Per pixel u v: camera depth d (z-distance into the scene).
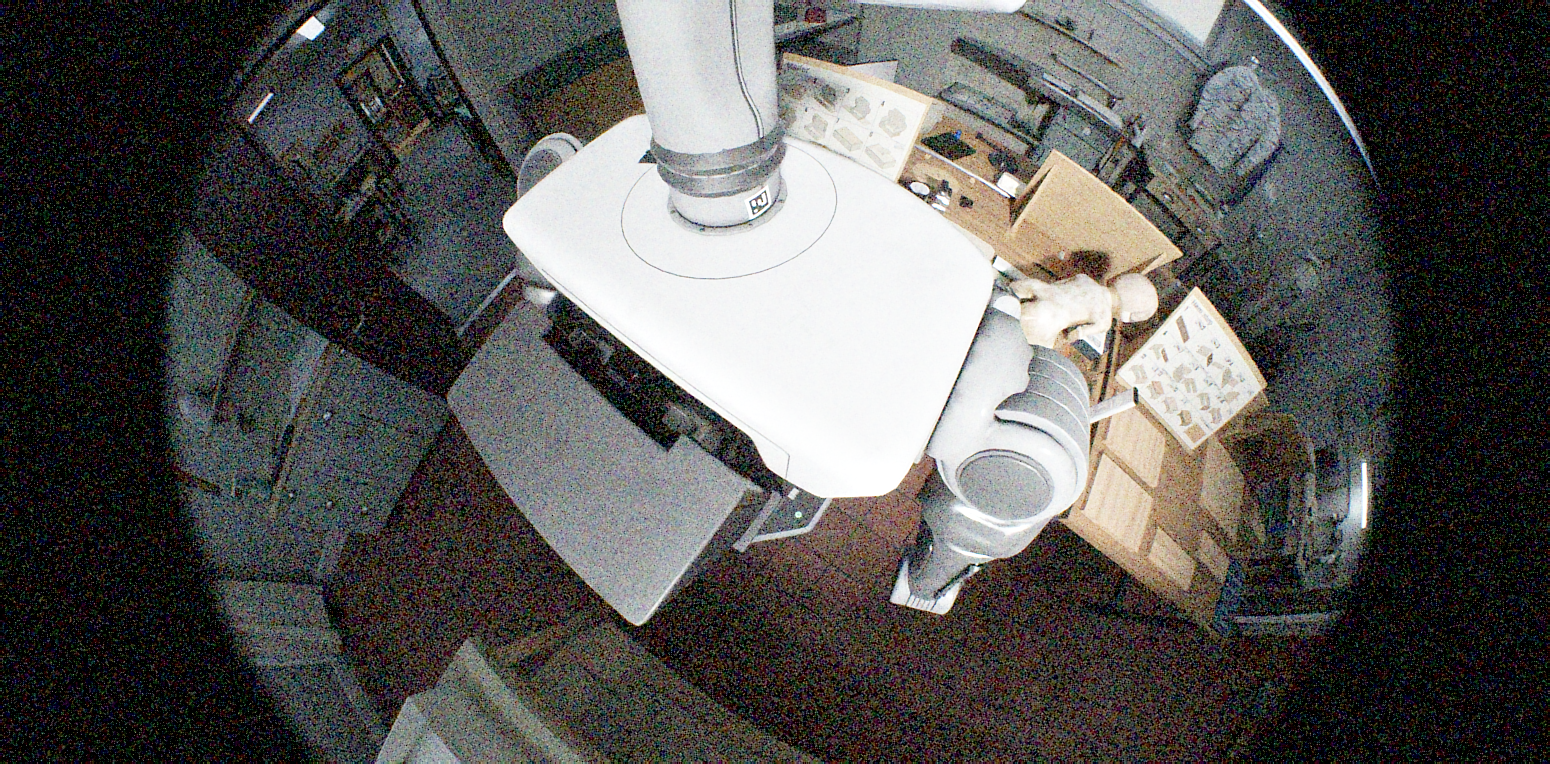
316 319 0.418
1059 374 0.187
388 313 0.873
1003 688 0.964
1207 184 1.097
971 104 1.820
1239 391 0.415
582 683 0.863
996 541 0.219
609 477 0.158
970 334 0.154
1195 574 0.428
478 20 0.703
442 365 1.102
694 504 0.154
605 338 0.229
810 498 1.146
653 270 0.164
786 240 0.170
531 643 0.608
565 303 0.322
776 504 0.543
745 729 0.829
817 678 1.067
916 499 1.351
